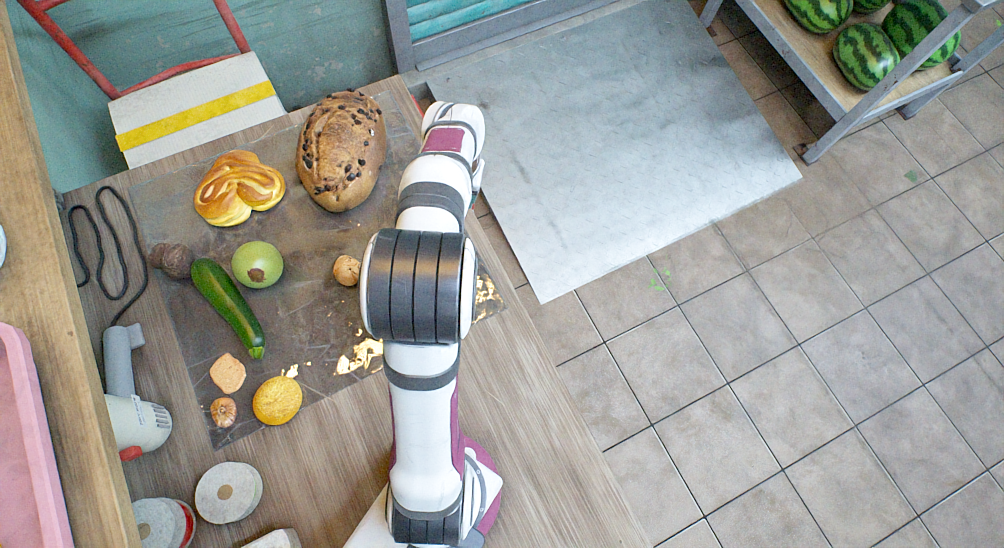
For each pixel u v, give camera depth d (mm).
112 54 1514
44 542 368
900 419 1733
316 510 799
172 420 834
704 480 1639
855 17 2021
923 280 1912
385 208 981
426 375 351
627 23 2153
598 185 1951
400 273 306
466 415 858
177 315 893
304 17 1693
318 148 929
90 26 1422
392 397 382
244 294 911
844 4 1846
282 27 1688
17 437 425
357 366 877
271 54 1756
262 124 1032
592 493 825
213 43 1627
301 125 1035
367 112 965
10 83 544
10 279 473
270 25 1663
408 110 1059
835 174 2054
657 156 2006
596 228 1905
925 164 2090
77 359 451
